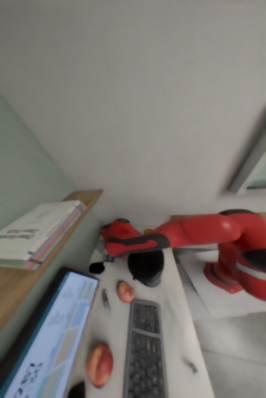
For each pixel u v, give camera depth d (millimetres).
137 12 243
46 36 280
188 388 314
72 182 659
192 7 232
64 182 614
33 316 257
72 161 549
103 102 365
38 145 488
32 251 224
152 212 797
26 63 318
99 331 444
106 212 866
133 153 484
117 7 241
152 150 465
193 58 280
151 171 542
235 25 242
